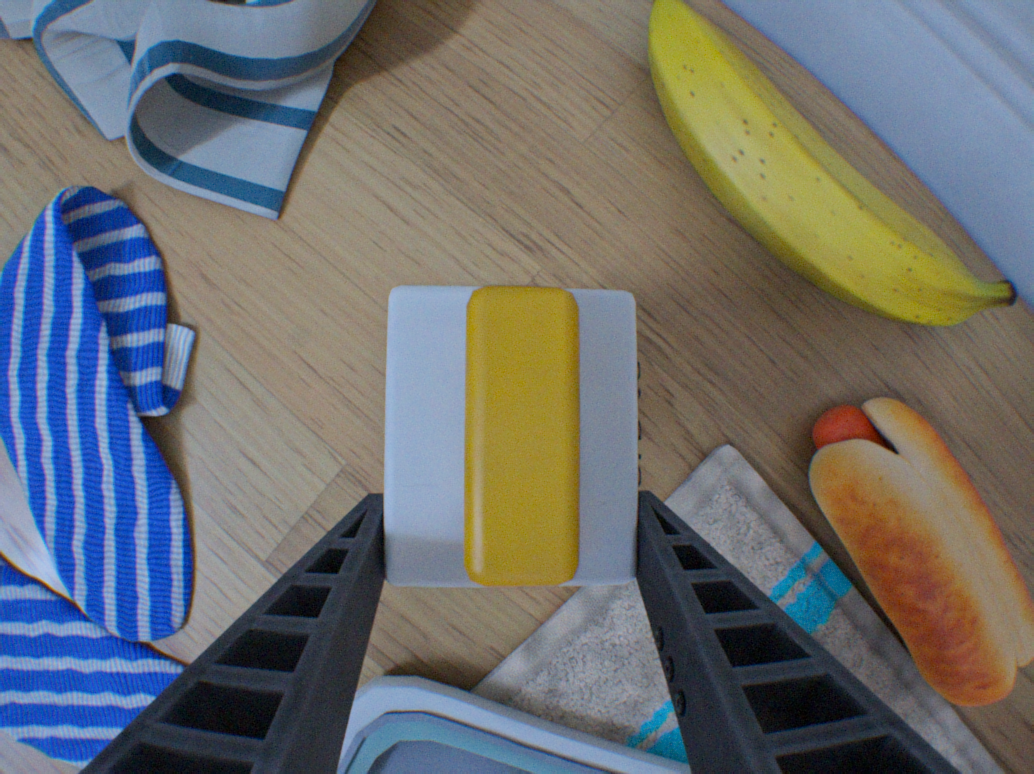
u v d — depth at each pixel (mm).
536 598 176
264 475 174
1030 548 188
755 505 178
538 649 170
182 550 167
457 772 163
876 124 199
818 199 156
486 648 173
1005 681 147
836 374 188
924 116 178
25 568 165
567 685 170
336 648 69
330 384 177
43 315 160
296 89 180
